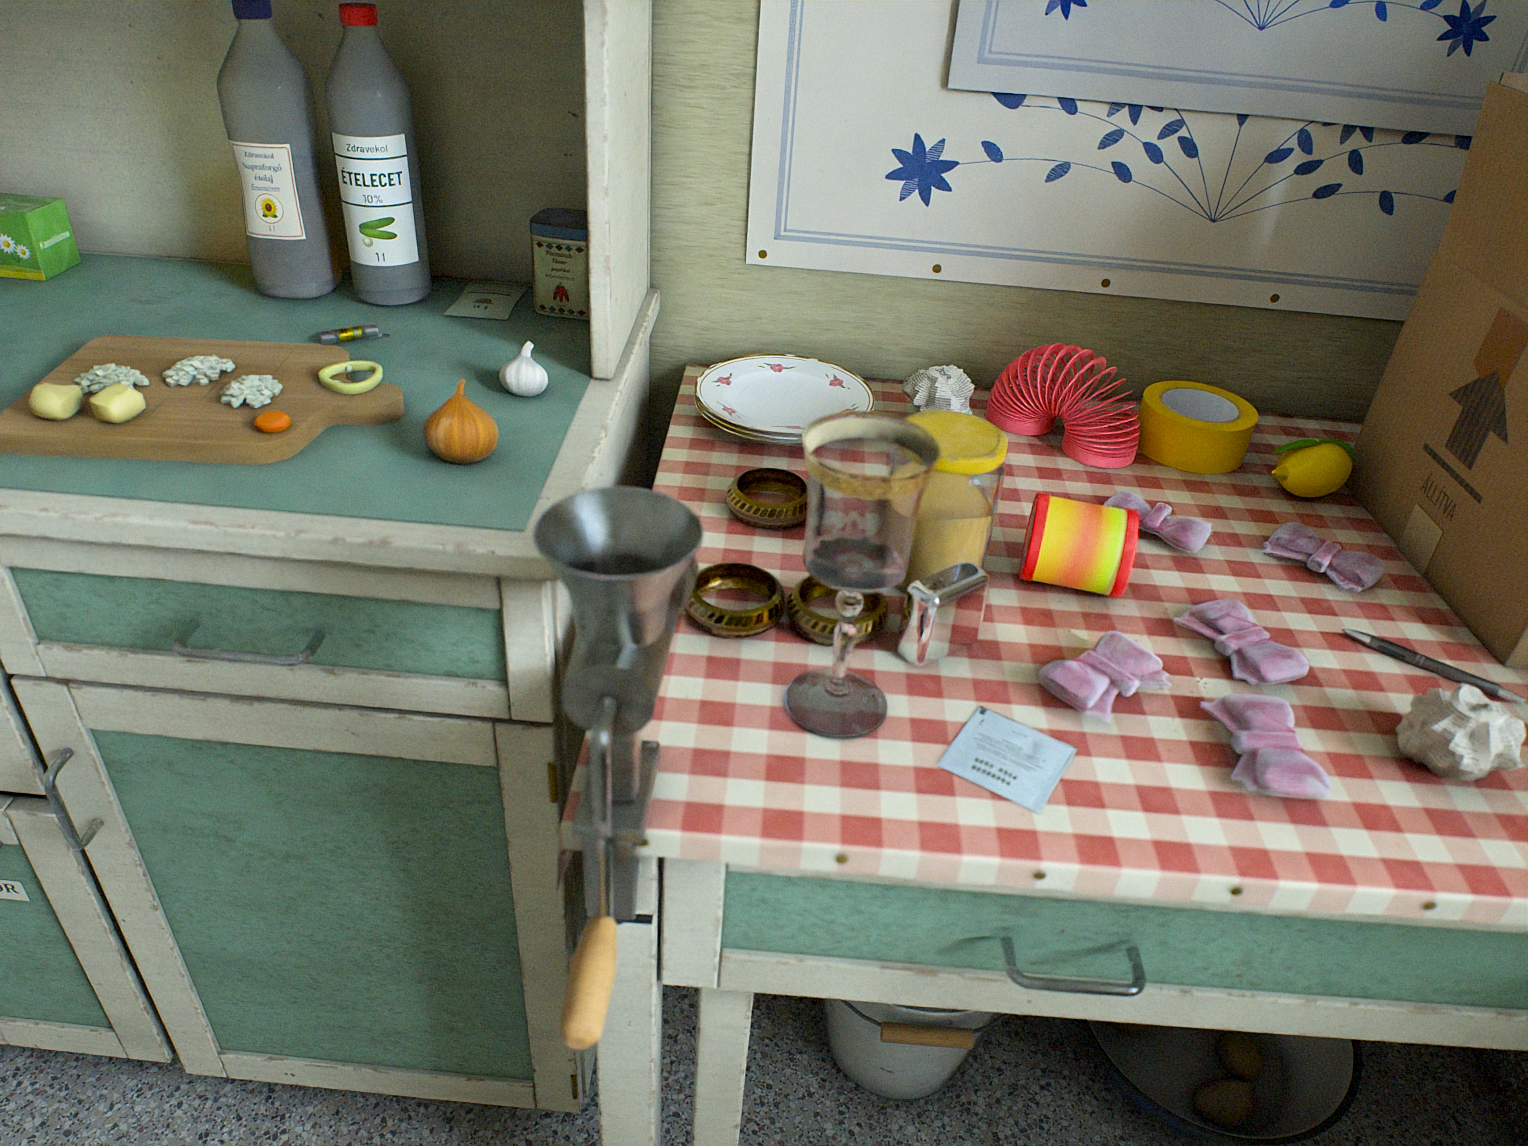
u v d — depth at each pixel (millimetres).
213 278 1139
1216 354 1215
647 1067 883
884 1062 1278
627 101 945
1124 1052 1410
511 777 910
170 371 894
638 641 613
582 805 668
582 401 958
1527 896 669
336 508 787
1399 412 1013
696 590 839
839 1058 1353
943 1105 1340
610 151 884
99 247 1185
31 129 1115
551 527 609
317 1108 1284
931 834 683
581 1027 596
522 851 964
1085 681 779
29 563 809
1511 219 866
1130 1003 799
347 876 1009
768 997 1450
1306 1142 1325
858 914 767
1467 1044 809
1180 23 1017
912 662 819
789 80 1073
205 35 1054
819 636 823
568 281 1080
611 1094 911
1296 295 1167
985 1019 1227
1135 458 1123
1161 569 952
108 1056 1317
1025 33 1031
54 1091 1276
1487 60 1019
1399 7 997
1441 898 669
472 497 811
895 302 1202
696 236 1172
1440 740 729
